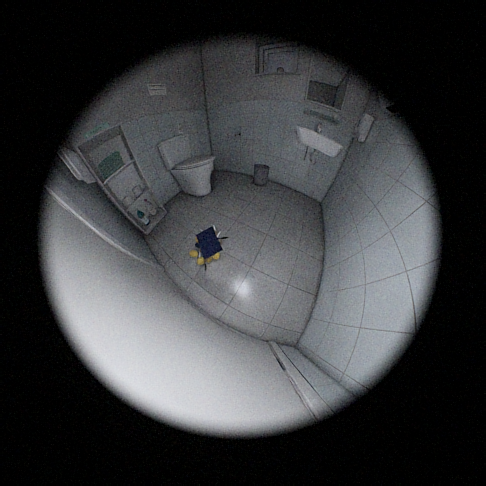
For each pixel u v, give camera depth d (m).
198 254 0.655
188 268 0.617
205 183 0.943
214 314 0.455
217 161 1.396
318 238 0.734
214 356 0.128
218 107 0.518
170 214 0.931
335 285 0.350
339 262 0.406
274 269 0.613
